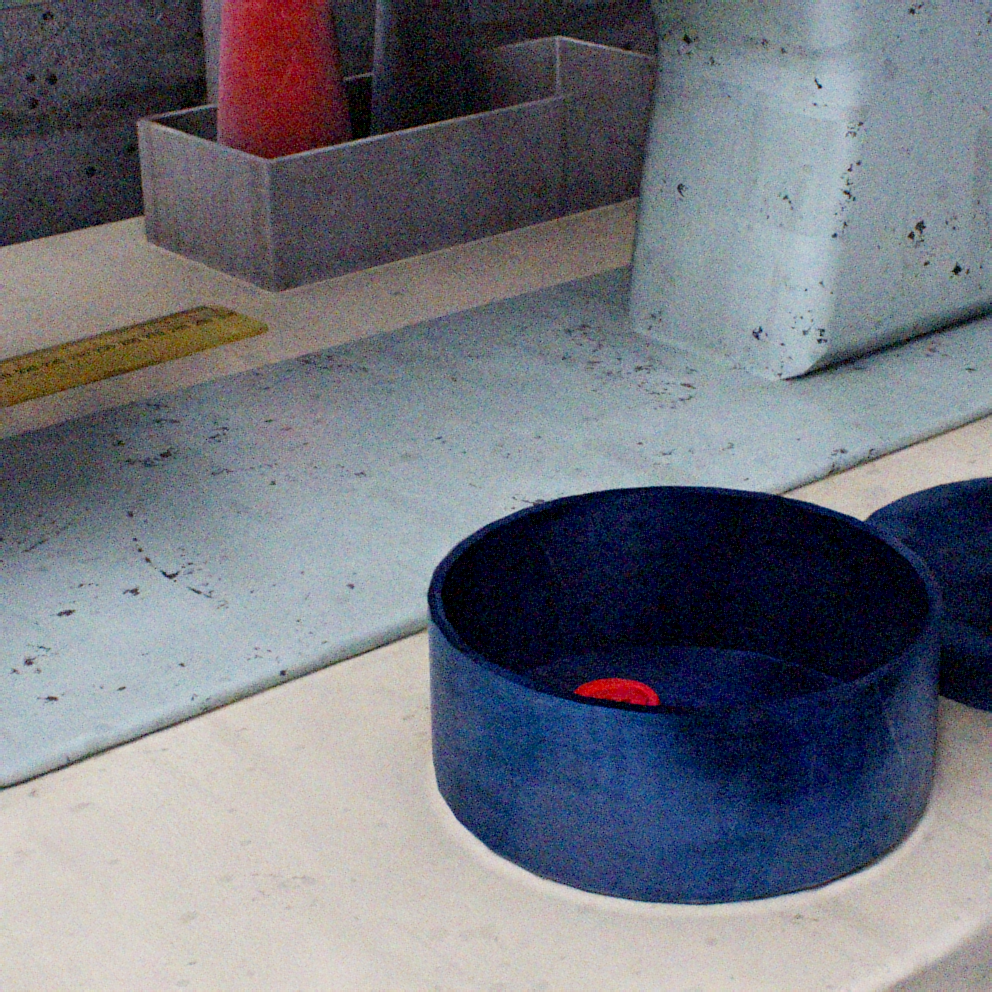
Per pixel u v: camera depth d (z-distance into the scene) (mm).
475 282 809
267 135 815
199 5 915
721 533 517
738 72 686
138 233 877
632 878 433
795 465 627
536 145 863
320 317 776
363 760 492
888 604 490
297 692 522
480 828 453
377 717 510
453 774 458
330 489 619
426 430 659
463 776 454
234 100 818
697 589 524
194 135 862
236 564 574
